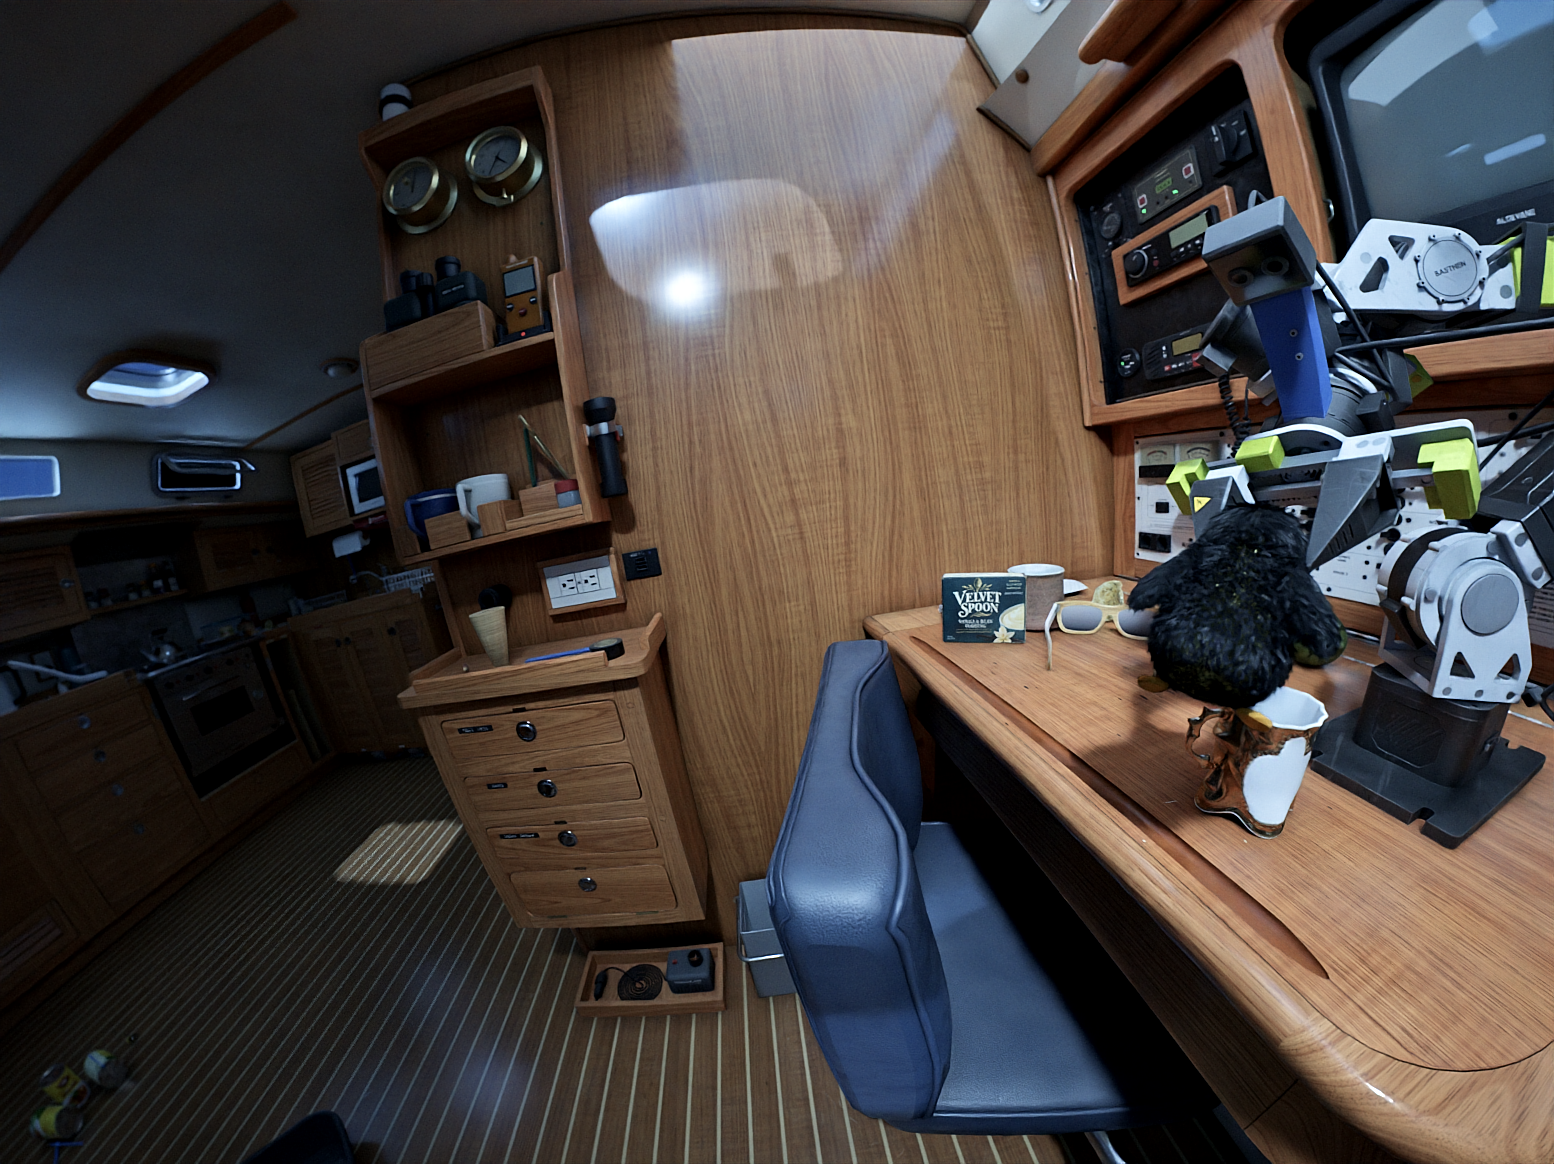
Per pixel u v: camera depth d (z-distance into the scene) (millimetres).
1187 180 372
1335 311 132
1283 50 171
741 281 612
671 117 527
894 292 623
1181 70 274
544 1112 586
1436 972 70
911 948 212
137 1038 507
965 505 717
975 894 506
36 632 787
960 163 559
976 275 615
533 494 641
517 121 503
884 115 534
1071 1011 325
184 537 1501
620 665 561
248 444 1616
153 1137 330
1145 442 614
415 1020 751
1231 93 258
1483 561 108
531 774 617
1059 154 499
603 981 855
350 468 1908
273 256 715
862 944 203
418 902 1132
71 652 980
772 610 750
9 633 688
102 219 353
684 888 682
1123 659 425
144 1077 431
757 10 463
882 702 517
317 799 1761
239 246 628
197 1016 625
